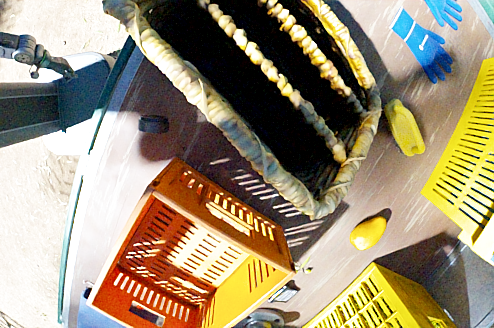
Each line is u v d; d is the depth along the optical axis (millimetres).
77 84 738
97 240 525
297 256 561
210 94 191
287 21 263
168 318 494
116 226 513
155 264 534
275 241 447
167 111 439
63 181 1111
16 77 903
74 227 511
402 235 568
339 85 293
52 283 1370
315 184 291
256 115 433
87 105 767
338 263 579
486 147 359
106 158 461
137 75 414
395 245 577
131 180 479
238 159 476
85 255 541
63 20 847
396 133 434
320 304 631
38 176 1093
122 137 449
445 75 434
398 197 527
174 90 428
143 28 165
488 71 395
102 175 472
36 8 799
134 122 441
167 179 354
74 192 501
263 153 204
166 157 467
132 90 422
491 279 428
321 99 419
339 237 551
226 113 195
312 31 375
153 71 414
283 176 212
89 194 484
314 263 572
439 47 402
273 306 619
